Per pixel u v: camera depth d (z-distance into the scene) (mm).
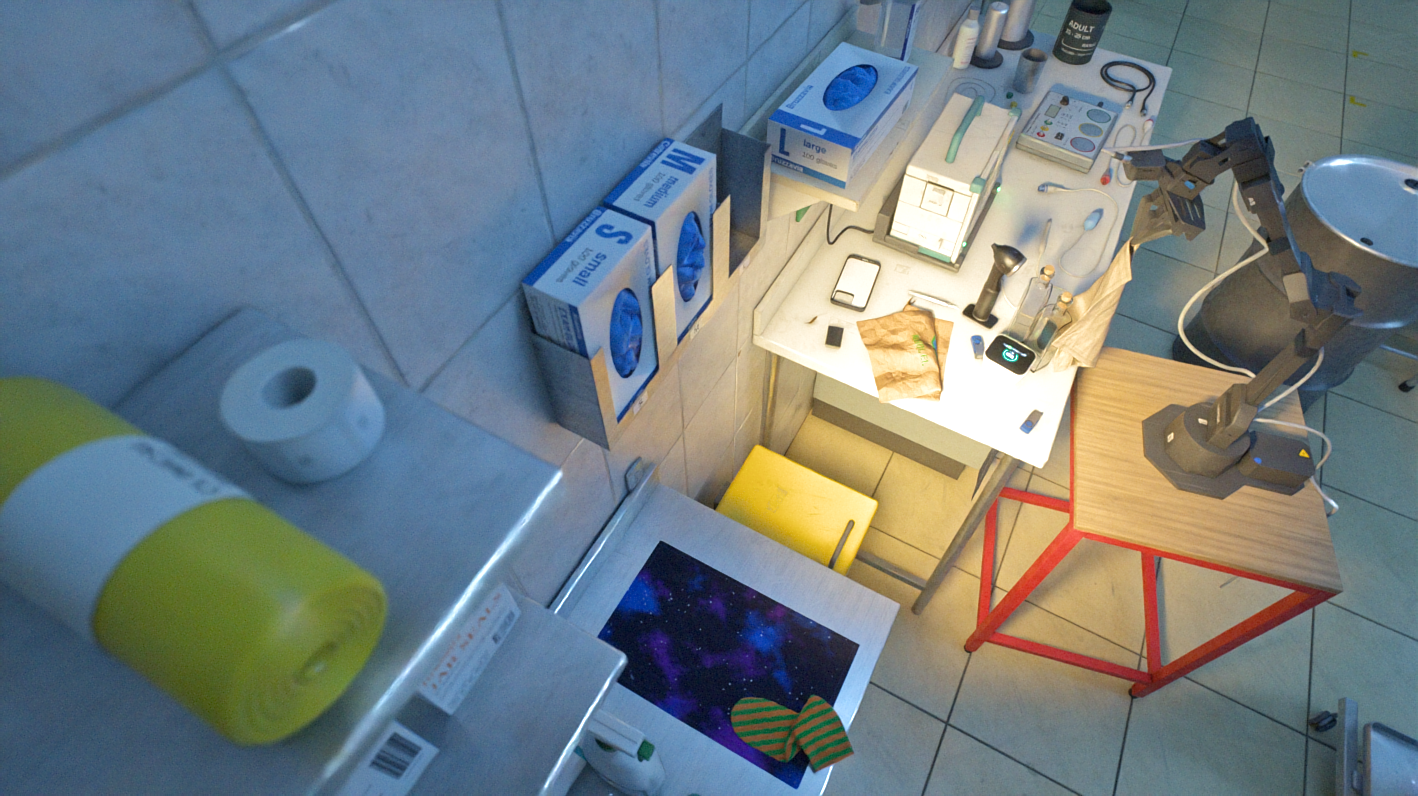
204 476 310
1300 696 1943
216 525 283
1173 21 4076
